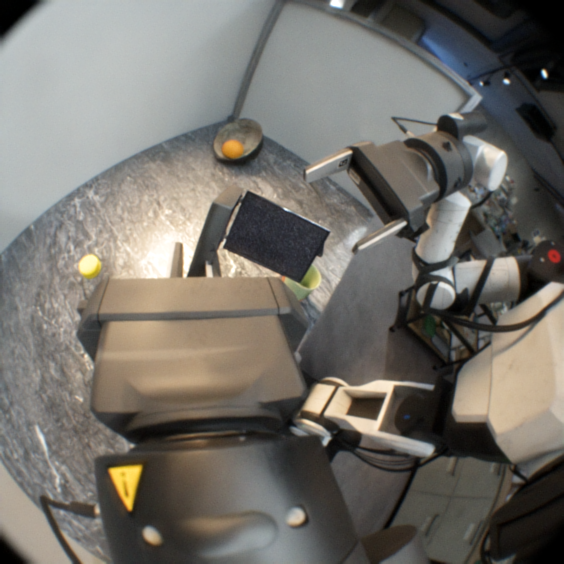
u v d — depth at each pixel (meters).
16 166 0.263
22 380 0.279
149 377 0.068
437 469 1.048
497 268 0.311
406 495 1.070
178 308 0.090
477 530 0.381
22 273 0.370
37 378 0.306
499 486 0.524
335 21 0.451
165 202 0.641
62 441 0.275
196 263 0.141
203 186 0.723
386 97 0.626
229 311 0.097
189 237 0.620
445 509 0.716
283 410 0.086
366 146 0.209
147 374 0.068
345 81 0.654
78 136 0.408
